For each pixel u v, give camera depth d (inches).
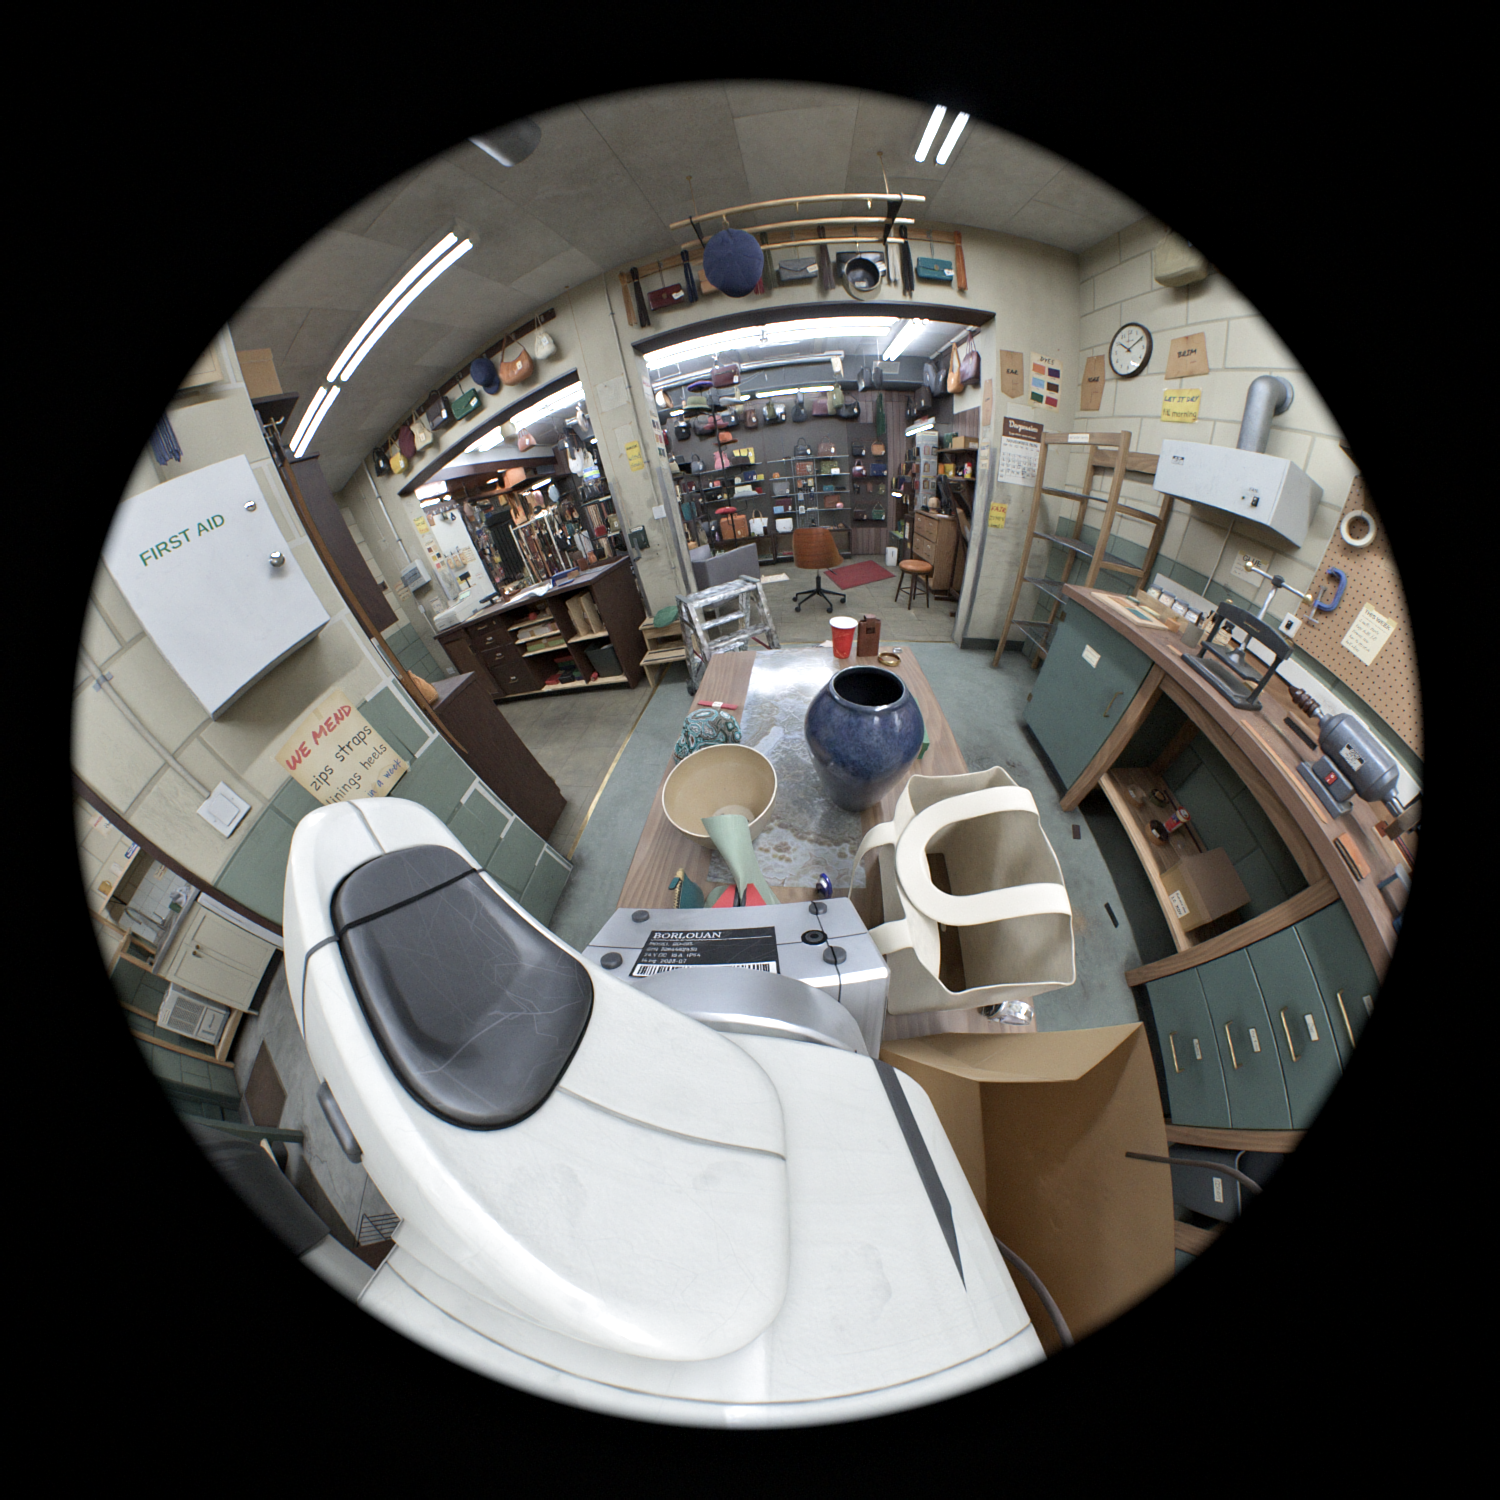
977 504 62.40
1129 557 36.44
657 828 23.45
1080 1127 2.95
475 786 36.22
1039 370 30.18
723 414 128.33
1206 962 13.31
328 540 17.88
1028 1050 5.18
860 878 18.47
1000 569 69.16
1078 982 27.27
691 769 22.03
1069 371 27.17
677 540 79.00
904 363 86.35
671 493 72.70
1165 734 31.56
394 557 79.34
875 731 15.20
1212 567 19.14
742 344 72.47
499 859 39.23
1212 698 16.13
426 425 47.10
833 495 154.72
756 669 37.00
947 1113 3.99
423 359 27.39
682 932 3.46
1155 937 25.82
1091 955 28.90
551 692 105.10
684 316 36.34
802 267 25.32
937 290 24.45
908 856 11.39
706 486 158.60
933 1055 7.69
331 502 16.43
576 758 78.11
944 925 15.40
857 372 96.41
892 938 9.70
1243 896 14.12
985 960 11.91
